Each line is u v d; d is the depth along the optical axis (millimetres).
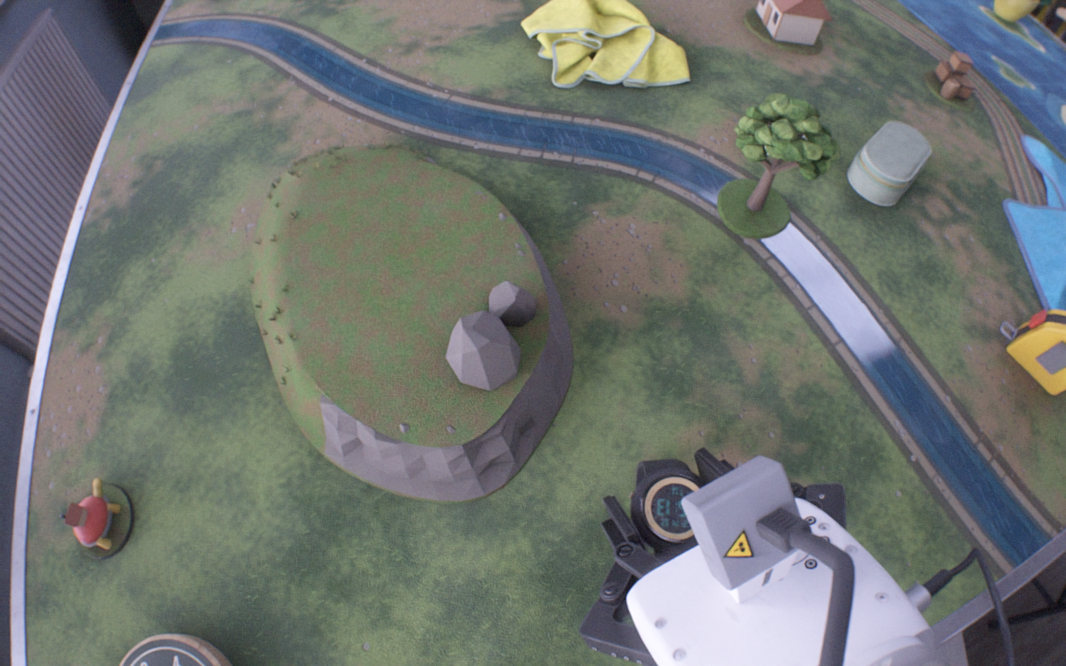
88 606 274
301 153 499
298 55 595
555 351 368
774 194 486
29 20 1083
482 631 295
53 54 1161
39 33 1092
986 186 528
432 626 295
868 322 420
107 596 280
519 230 398
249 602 292
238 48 610
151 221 451
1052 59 762
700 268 441
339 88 556
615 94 559
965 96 613
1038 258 470
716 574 171
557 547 324
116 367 370
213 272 422
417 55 591
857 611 159
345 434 327
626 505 339
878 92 606
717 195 486
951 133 576
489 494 339
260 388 370
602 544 326
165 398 360
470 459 324
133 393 360
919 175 525
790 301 427
